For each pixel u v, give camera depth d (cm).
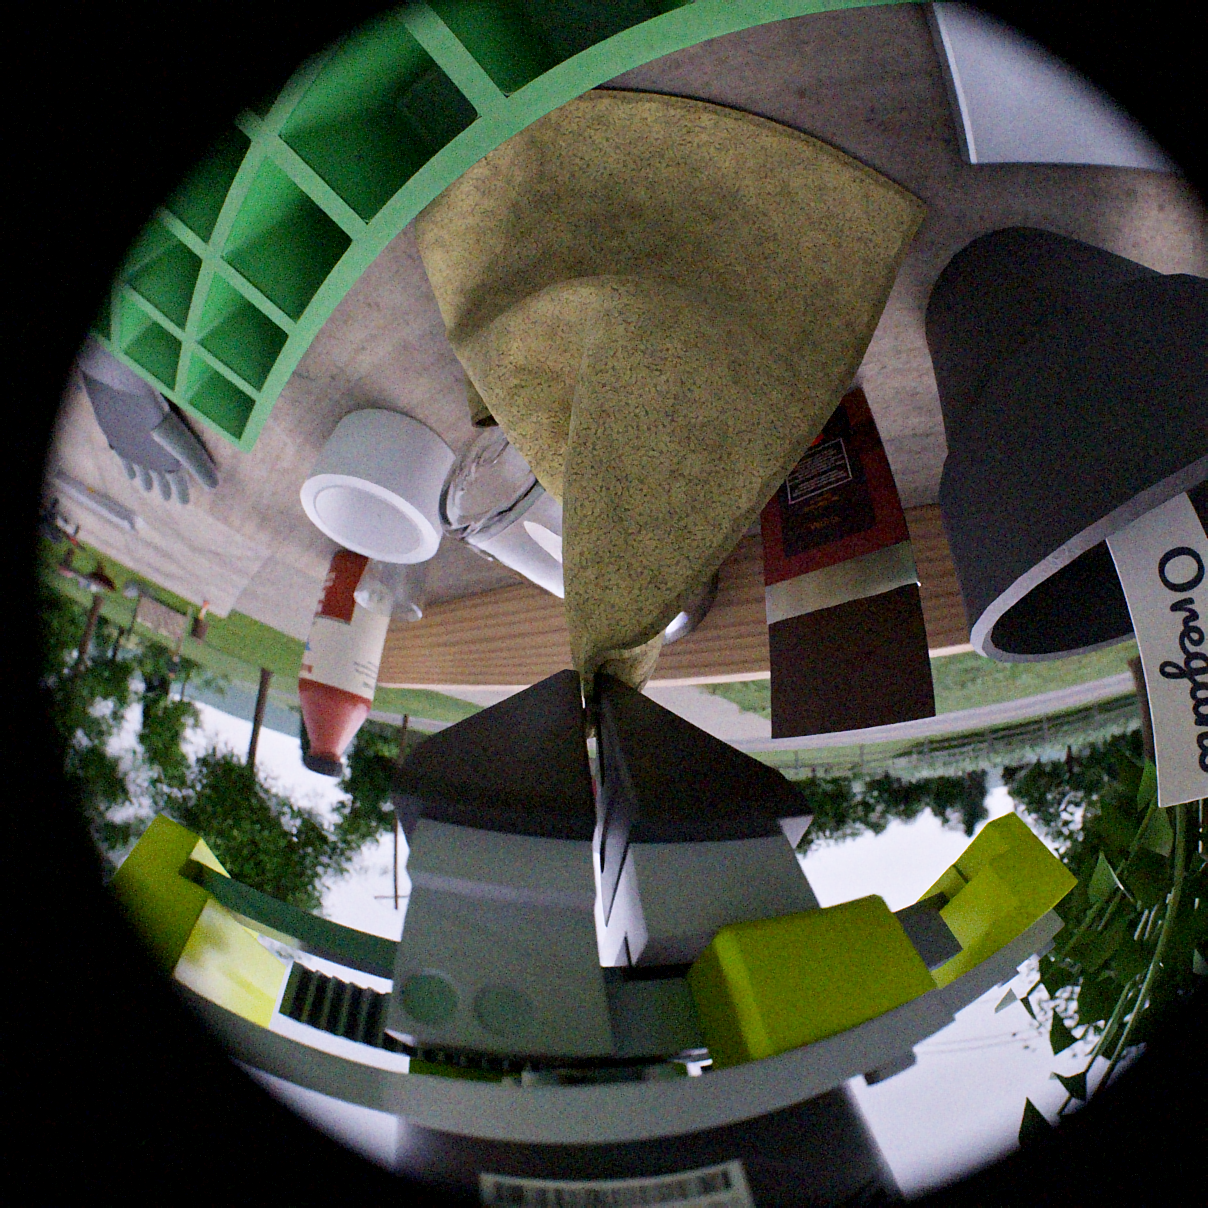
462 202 7.7
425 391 17.8
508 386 11.7
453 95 5.2
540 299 10.1
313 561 35.5
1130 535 5.4
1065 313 5.1
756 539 30.2
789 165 8.5
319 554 34.0
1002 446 7.4
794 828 5.3
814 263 11.3
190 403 9.0
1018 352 6.5
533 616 36.6
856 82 5.3
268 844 684.7
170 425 11.9
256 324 9.1
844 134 7.2
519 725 6.5
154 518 150.2
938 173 7.5
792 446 11.6
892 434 20.3
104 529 146.2
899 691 12.7
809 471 18.4
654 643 11.3
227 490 22.2
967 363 9.5
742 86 6.1
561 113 6.6
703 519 10.9
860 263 11.0
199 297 5.2
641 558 10.5
